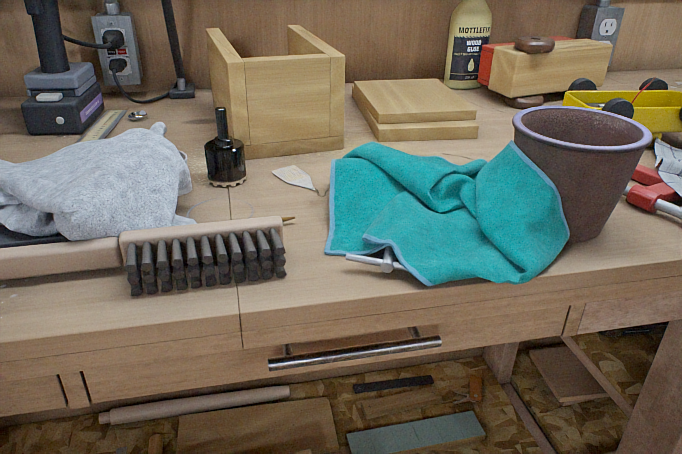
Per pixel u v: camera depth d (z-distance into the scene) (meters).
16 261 0.427
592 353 1.041
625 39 1.076
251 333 0.426
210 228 0.456
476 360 1.416
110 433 1.199
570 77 0.889
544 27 1.027
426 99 0.790
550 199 0.474
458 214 0.520
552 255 0.473
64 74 0.723
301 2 0.913
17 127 0.759
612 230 0.532
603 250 0.500
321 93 0.659
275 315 0.421
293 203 0.571
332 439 1.172
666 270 0.492
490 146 0.724
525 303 0.475
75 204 0.429
